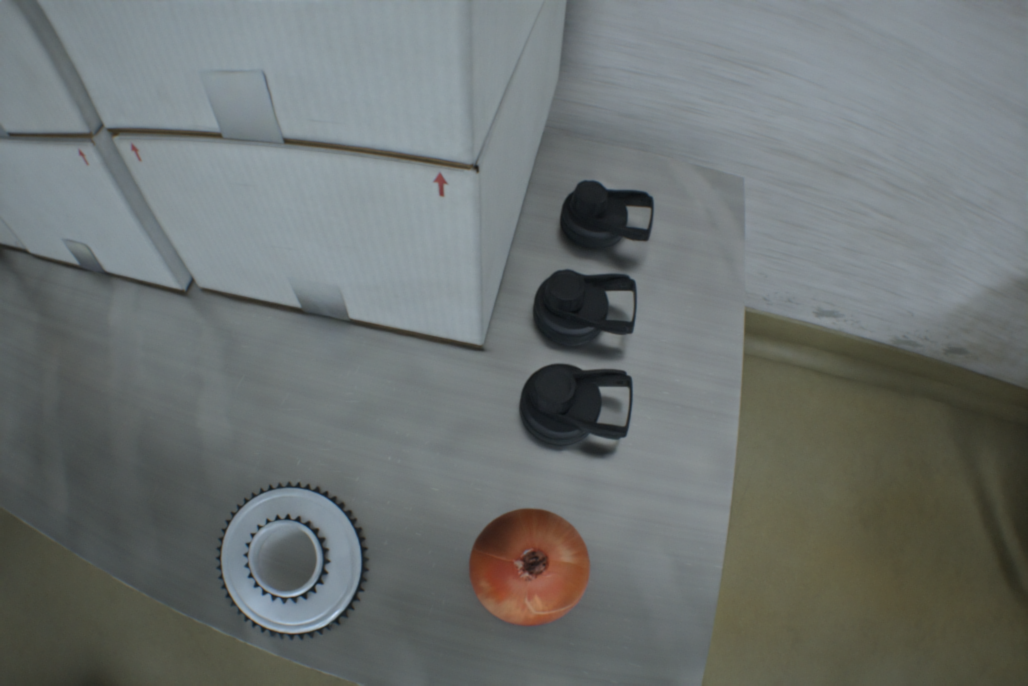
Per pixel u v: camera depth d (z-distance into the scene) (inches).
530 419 18.86
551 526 15.51
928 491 38.51
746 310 41.08
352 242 16.82
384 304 19.54
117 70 11.59
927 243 30.25
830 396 42.24
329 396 19.79
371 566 17.26
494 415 19.72
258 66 11.28
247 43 10.71
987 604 33.54
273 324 20.99
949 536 36.61
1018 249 27.13
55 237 20.01
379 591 16.91
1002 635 32.20
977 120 21.51
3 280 21.65
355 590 16.71
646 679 15.86
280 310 21.27
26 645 29.85
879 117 24.32
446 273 17.20
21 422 18.44
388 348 20.71
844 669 32.35
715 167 30.96
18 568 32.46
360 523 17.87
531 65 17.81
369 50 10.54
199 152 14.30
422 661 15.98
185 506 17.68
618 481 18.81
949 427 41.13
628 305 21.87
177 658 31.43
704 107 27.67
